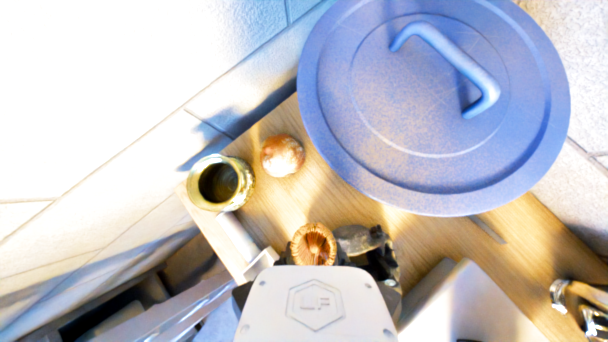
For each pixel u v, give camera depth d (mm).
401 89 174
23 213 266
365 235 306
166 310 577
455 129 166
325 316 106
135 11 178
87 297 743
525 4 222
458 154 163
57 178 259
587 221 330
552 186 338
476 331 275
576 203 325
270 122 424
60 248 384
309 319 104
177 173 461
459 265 301
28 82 168
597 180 280
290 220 385
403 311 317
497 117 166
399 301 142
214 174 382
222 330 1131
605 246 334
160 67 234
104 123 242
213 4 219
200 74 282
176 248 1143
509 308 279
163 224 673
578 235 360
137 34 193
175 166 431
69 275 501
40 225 303
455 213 153
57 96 189
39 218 291
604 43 197
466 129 165
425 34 146
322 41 186
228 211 374
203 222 391
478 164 161
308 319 104
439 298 285
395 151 166
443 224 372
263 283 138
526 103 169
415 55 180
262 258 371
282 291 125
